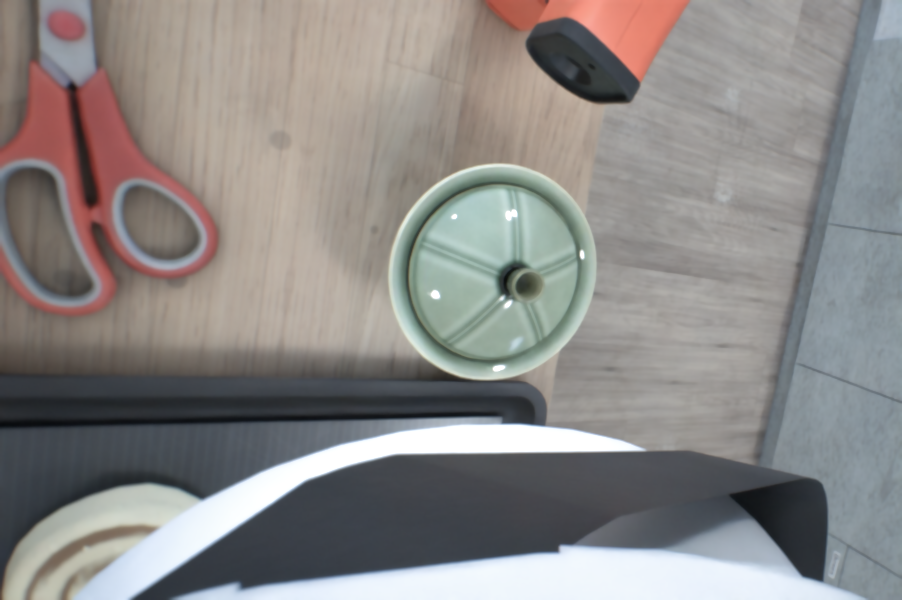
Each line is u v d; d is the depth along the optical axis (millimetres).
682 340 1729
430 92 364
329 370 364
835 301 1786
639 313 1621
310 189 339
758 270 1848
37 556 276
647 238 1586
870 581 1638
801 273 1965
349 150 346
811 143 1868
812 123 1852
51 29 262
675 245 1644
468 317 332
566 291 367
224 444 335
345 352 367
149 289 307
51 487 297
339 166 345
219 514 54
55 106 267
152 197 301
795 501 79
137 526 295
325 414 367
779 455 1893
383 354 380
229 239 322
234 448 339
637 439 1708
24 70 267
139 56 287
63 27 263
